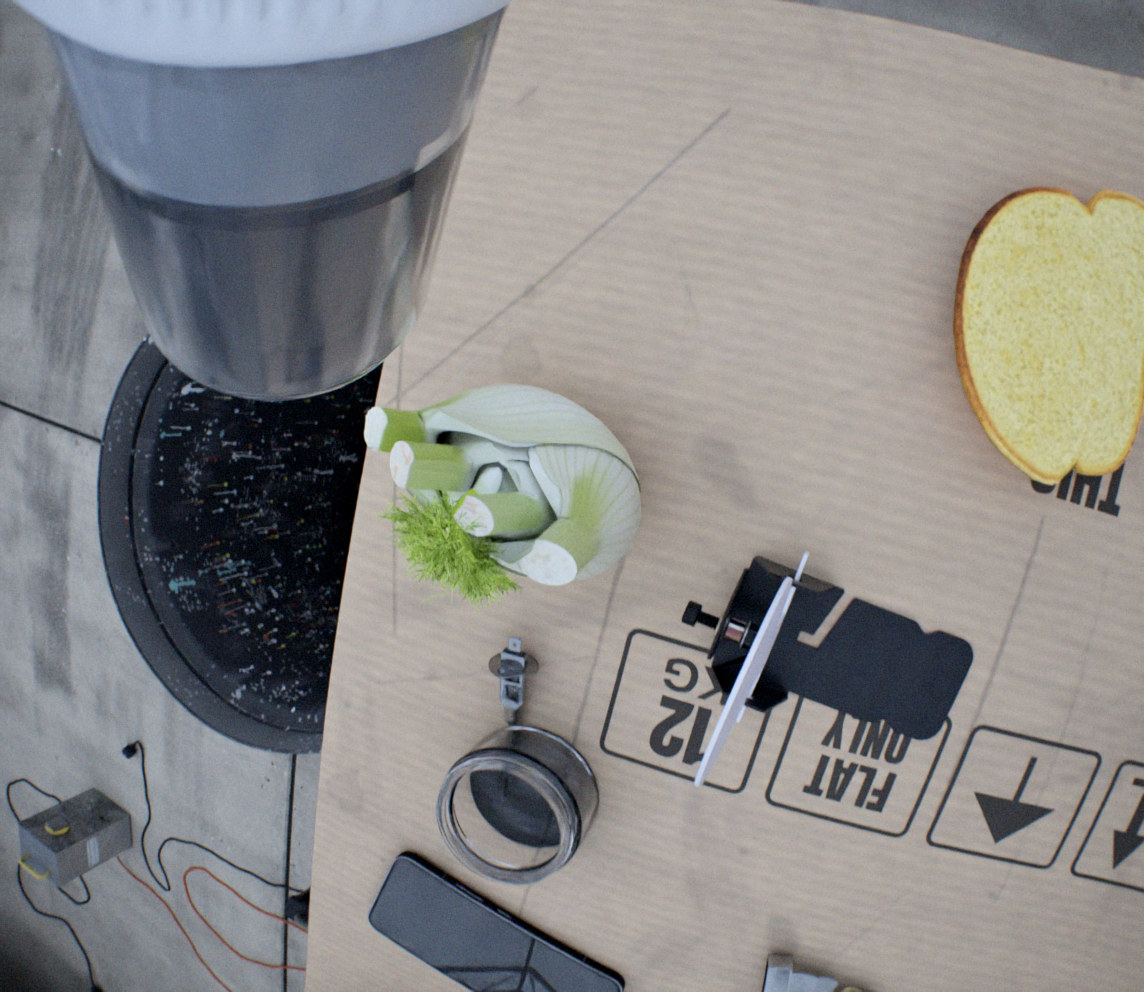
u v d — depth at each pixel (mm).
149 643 870
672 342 344
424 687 398
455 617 388
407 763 406
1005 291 273
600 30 337
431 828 406
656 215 341
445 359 378
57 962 2068
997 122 286
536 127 353
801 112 315
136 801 1772
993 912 315
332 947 443
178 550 956
